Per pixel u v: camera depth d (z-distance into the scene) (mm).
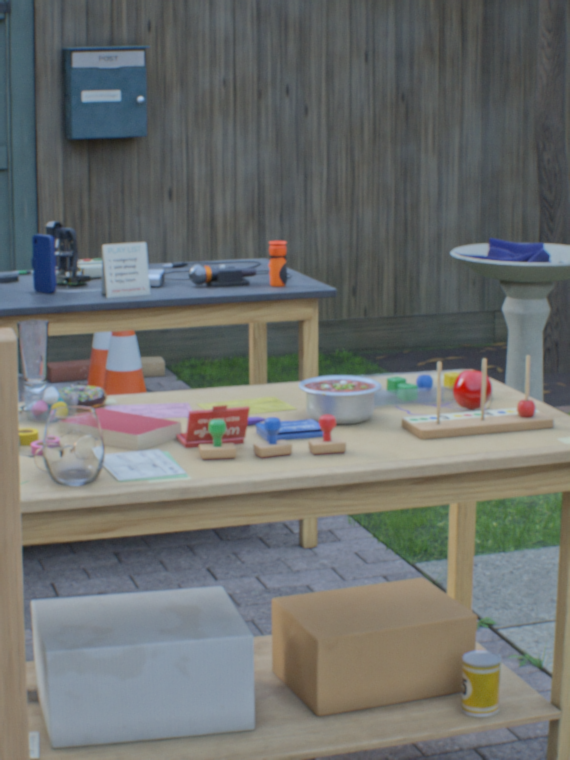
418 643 2674
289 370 6359
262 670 2838
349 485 2412
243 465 2392
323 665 2615
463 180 6706
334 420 2446
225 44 6251
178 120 6260
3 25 6009
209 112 6289
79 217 6223
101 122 6021
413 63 6515
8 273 4245
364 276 6653
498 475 2489
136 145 6227
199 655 2526
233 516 2363
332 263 6601
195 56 6228
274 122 6385
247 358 6578
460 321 6845
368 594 2813
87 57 5951
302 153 6449
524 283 4703
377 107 6516
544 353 6246
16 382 1013
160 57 6179
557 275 4604
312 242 6553
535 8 6635
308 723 2610
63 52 6064
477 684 2614
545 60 5975
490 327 6897
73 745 2508
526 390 2607
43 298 3824
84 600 2698
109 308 3776
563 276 4625
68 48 5901
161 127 6253
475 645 2718
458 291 6811
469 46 6580
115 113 6030
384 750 2938
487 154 6713
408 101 6547
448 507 4495
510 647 3447
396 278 6707
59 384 6123
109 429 2509
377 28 6440
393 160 6579
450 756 2908
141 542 4195
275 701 2700
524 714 2632
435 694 2709
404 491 2443
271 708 2671
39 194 6159
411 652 2672
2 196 6157
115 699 2508
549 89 5988
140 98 6020
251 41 6282
